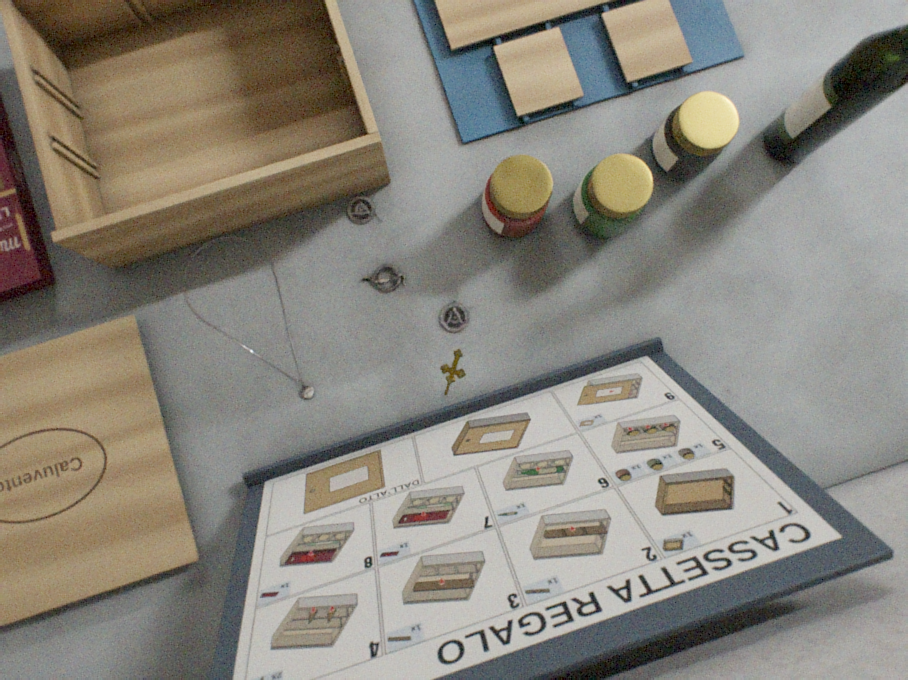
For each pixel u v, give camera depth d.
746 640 0.437
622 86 0.771
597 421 0.636
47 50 0.732
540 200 0.669
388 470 0.658
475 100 0.768
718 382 0.732
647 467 0.558
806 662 0.387
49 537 0.691
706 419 0.594
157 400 0.715
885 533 0.541
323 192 0.724
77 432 0.705
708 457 0.549
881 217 0.757
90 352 0.717
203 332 0.737
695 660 0.433
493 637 0.447
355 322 0.739
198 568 0.704
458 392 0.729
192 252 0.749
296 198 0.716
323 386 0.730
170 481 0.699
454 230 0.753
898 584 0.445
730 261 0.750
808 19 0.788
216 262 0.748
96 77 0.767
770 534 0.461
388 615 0.490
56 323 0.738
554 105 0.758
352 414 0.726
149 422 0.707
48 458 0.702
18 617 0.681
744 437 0.560
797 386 0.732
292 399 0.728
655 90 0.776
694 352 0.736
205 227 0.714
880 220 0.757
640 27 0.768
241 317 0.740
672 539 0.481
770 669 0.392
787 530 0.460
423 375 0.732
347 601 0.513
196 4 0.776
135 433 0.706
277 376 0.731
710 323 0.740
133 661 0.692
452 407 0.706
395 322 0.739
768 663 0.399
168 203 0.637
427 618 0.477
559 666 0.416
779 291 0.745
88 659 0.692
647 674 0.435
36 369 0.714
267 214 0.734
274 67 0.770
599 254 0.750
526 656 0.428
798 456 0.722
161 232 0.689
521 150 0.766
